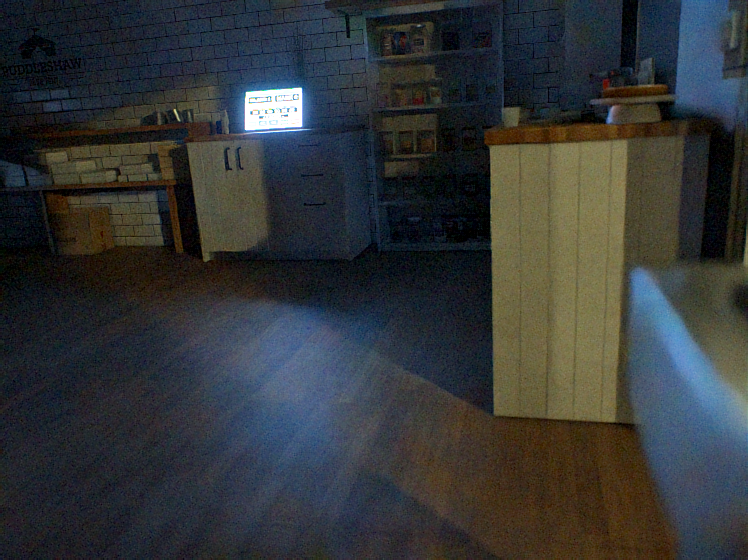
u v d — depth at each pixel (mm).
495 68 4164
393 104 4401
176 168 4686
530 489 1589
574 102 3306
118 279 4148
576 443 1788
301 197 4163
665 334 320
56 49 4962
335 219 4146
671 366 306
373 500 1588
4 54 5091
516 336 1884
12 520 1601
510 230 1799
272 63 4548
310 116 4437
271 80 4590
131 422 2101
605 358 1834
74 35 4884
